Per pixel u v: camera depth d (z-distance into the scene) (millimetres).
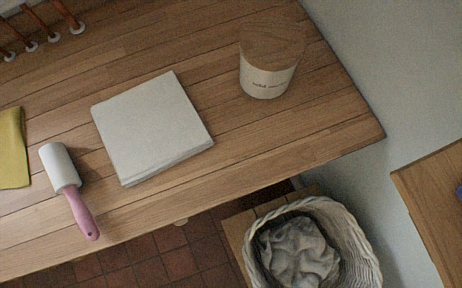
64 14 568
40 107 577
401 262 665
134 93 559
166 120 543
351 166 745
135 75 590
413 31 370
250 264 669
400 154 520
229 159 531
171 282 1294
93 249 491
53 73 601
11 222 508
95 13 645
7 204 518
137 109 551
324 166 935
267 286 816
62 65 606
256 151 534
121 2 652
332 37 578
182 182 521
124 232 498
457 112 353
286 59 432
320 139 537
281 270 760
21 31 616
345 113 551
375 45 462
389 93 481
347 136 537
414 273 618
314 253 776
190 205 509
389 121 514
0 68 613
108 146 530
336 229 814
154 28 624
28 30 624
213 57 596
